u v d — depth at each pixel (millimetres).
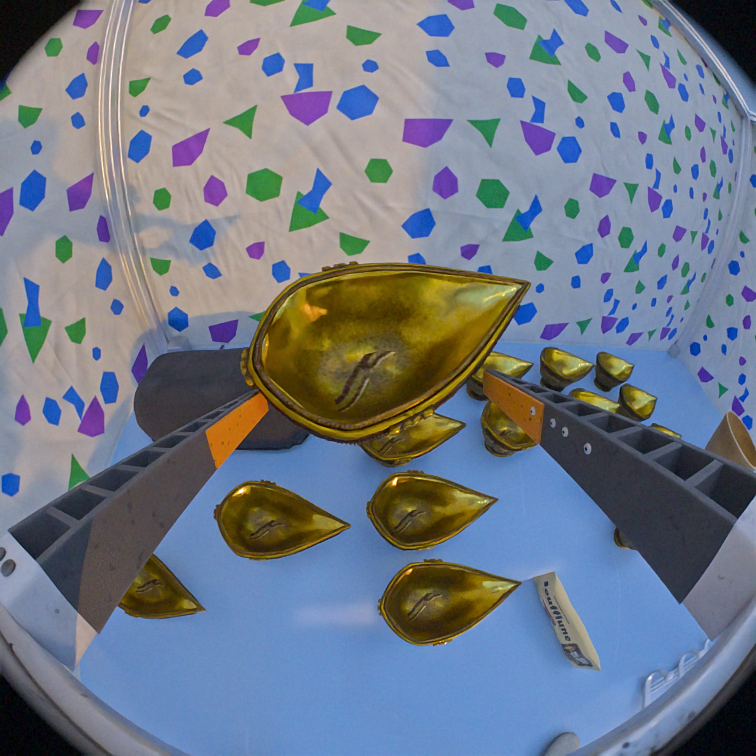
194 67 172
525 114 272
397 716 146
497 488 359
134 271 356
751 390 313
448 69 230
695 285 473
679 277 462
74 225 208
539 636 204
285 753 90
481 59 210
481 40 183
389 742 117
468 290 144
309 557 287
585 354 594
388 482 301
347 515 329
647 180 304
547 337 594
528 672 170
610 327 583
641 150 261
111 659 109
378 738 121
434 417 378
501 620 229
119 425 364
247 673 169
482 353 116
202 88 205
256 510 297
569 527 307
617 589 223
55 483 191
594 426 54
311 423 102
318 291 143
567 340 605
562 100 238
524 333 582
